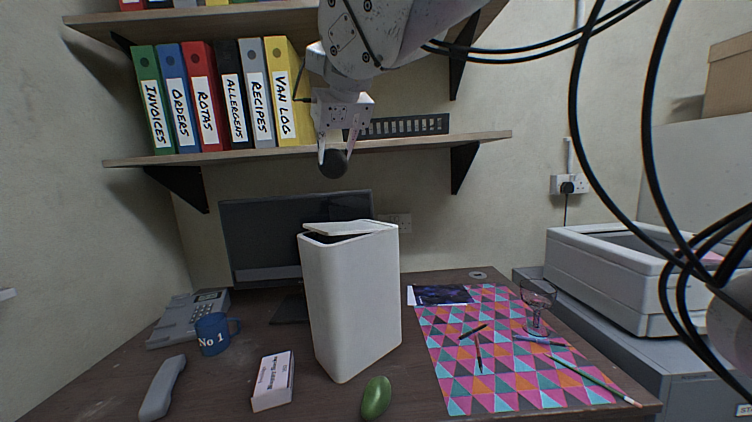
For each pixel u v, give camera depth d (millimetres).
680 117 1070
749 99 809
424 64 1008
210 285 1166
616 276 716
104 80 841
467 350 661
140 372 671
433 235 1145
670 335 661
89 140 782
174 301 910
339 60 286
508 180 1105
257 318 884
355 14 249
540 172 1101
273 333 793
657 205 194
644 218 1110
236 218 854
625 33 1003
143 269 929
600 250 761
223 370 656
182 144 769
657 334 659
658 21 998
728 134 832
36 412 572
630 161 1101
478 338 702
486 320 778
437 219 1131
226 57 727
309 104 966
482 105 1043
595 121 1065
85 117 776
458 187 1036
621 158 1097
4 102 604
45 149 674
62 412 567
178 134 764
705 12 996
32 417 560
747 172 796
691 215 945
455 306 865
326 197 848
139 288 908
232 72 734
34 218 642
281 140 774
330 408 529
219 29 769
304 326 818
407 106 1037
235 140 771
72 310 706
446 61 1008
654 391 592
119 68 896
